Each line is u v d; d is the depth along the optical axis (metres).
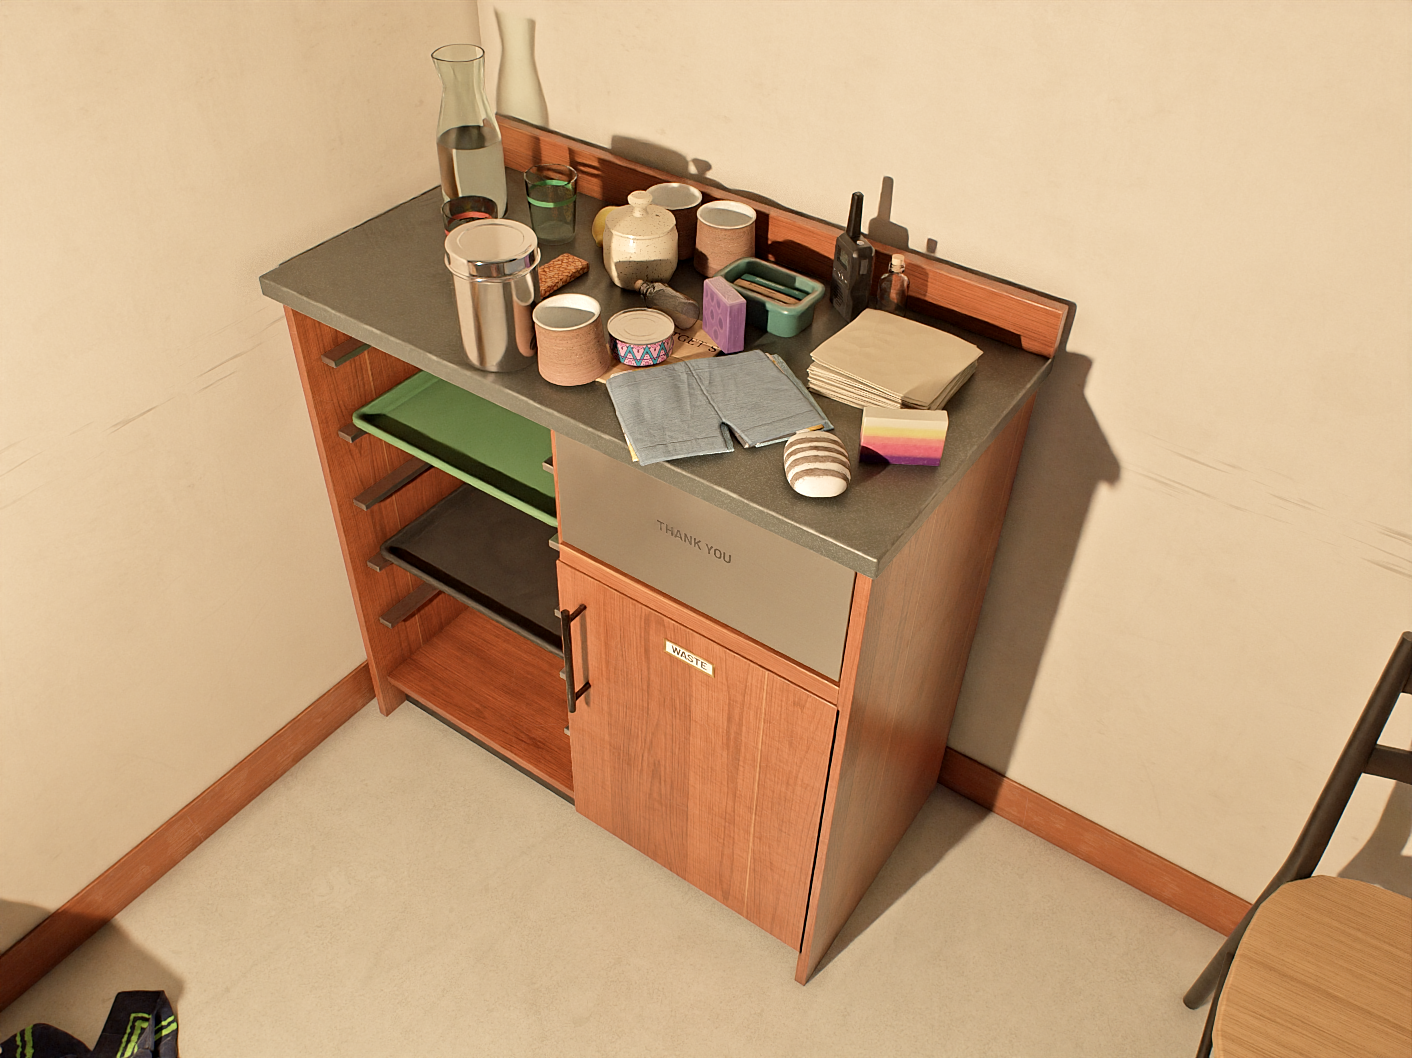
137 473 1.581
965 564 1.590
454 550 1.980
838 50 1.460
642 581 1.498
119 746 1.745
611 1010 1.778
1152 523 1.567
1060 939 1.887
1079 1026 1.780
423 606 2.145
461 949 1.845
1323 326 1.304
